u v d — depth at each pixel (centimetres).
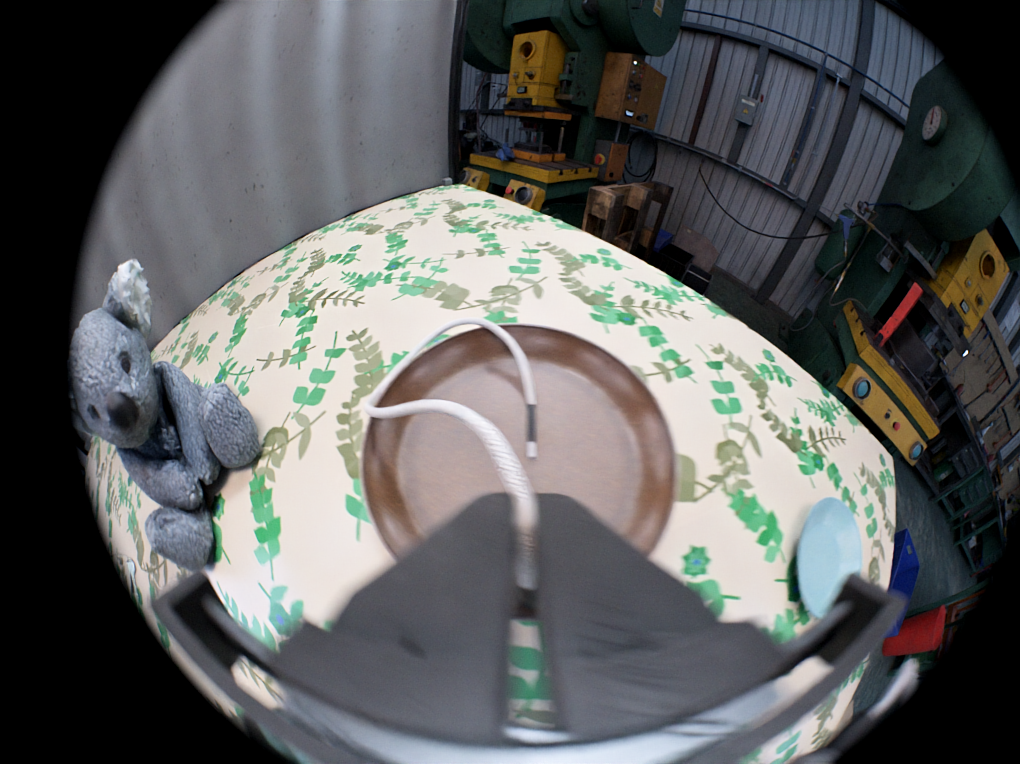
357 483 14.9
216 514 8.2
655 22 66.9
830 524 14.7
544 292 31.0
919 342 47.5
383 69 26.9
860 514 15.2
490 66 92.8
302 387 18.4
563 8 55.1
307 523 11.8
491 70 98.7
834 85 67.2
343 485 14.4
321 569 10.1
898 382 54.8
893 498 15.6
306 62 14.5
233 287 25.5
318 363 20.4
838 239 114.5
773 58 87.7
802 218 154.1
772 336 189.2
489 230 40.3
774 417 23.4
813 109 91.7
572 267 35.4
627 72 90.1
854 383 68.2
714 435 21.4
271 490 12.1
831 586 10.6
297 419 16.5
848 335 82.3
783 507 16.9
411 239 36.6
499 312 27.9
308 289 27.0
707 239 234.2
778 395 25.5
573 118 145.5
